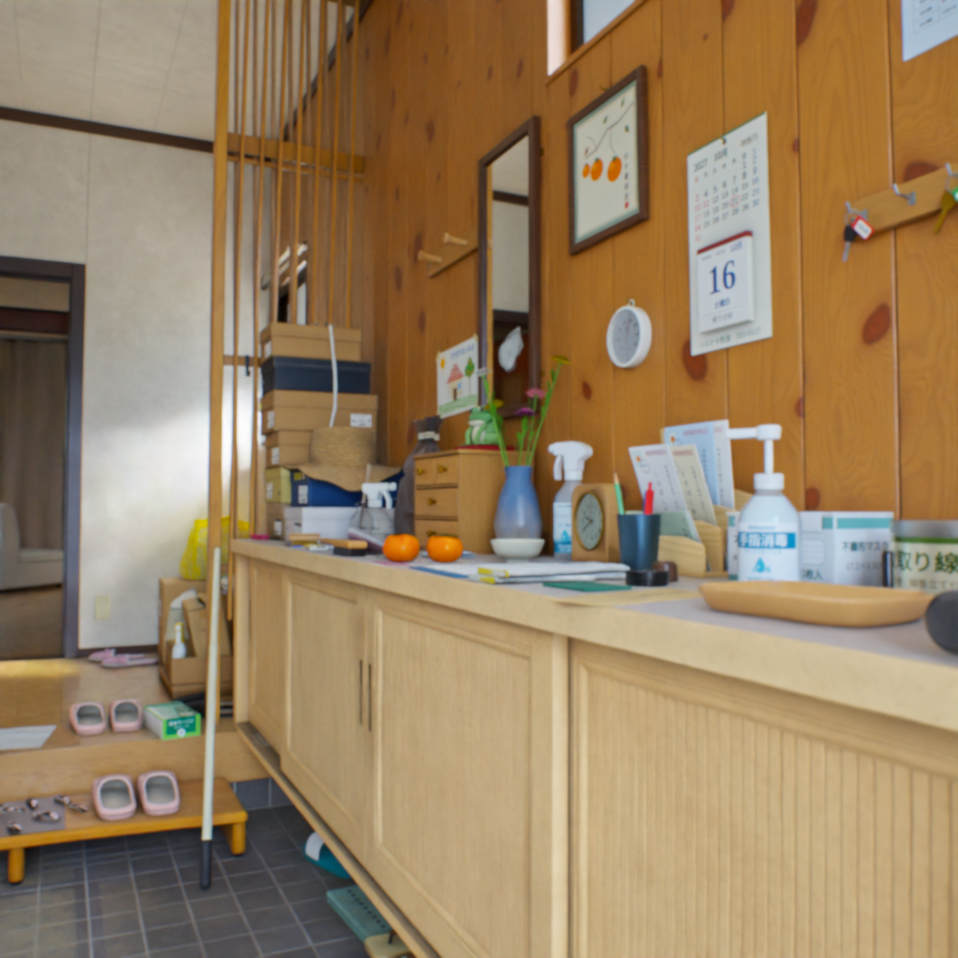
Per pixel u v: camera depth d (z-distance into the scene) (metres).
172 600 4.004
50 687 3.490
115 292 4.330
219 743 2.802
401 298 2.850
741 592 0.826
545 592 1.072
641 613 0.857
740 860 0.809
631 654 0.957
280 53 3.661
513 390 2.110
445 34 2.558
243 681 2.866
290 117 3.139
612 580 1.253
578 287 1.872
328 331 2.859
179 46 3.597
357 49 3.343
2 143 4.127
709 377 1.488
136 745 2.694
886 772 0.667
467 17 2.418
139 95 4.028
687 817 0.879
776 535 1.006
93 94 4.012
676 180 1.575
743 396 1.412
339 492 2.578
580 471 1.756
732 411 1.435
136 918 2.082
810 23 1.291
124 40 3.545
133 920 2.073
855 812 0.693
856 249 1.212
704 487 1.335
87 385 4.261
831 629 0.739
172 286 4.450
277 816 2.802
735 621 0.794
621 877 0.979
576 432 1.869
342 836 1.815
